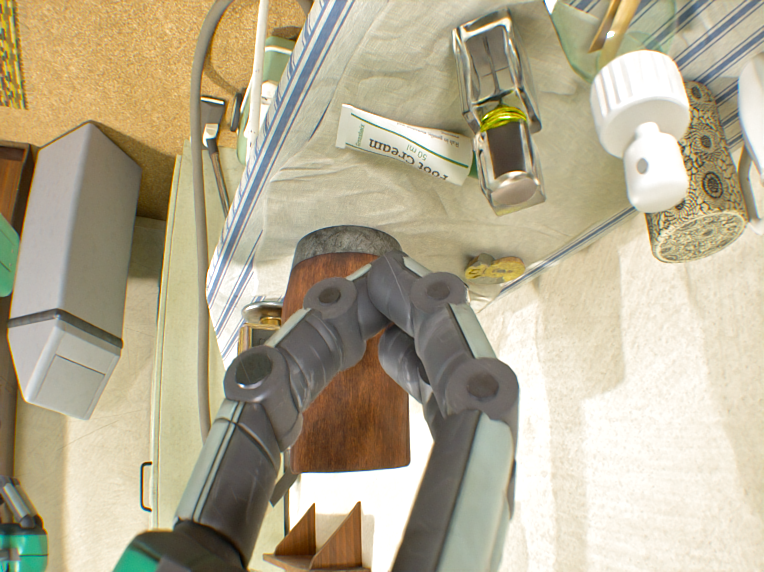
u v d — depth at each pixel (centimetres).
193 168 157.2
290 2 137.5
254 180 41.9
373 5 27.0
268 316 67.7
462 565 9.3
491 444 11.1
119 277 182.1
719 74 29.9
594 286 65.1
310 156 39.0
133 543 10.1
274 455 14.2
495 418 11.6
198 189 157.2
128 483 206.5
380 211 47.0
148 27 137.8
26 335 153.1
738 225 29.9
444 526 9.8
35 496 183.4
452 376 12.6
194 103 154.4
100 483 200.3
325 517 143.0
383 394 45.5
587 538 60.6
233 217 47.6
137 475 209.4
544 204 46.4
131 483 207.2
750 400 42.6
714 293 48.1
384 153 37.1
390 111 35.0
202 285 156.7
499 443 11.2
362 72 31.4
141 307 228.5
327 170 40.7
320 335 16.4
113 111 168.6
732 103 32.3
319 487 149.3
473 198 45.4
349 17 27.7
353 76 31.8
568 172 41.4
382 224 49.2
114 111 168.7
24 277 160.8
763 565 37.6
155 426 160.0
